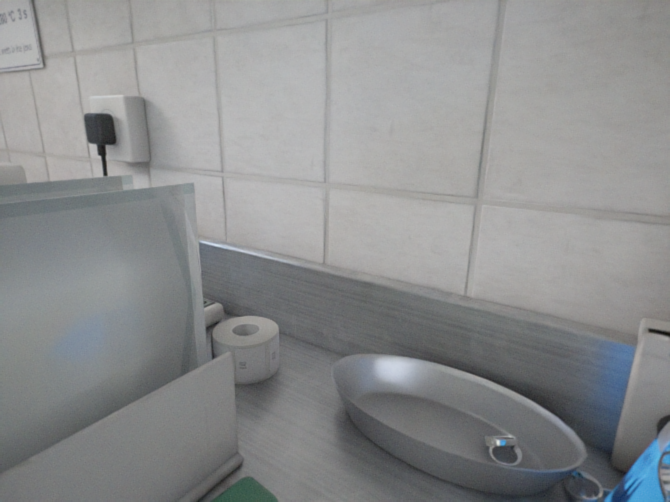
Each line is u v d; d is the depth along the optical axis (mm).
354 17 376
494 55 322
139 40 548
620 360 300
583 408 321
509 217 340
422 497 278
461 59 334
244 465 301
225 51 470
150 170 599
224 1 455
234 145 495
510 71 317
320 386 393
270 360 401
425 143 365
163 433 247
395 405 365
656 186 284
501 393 341
